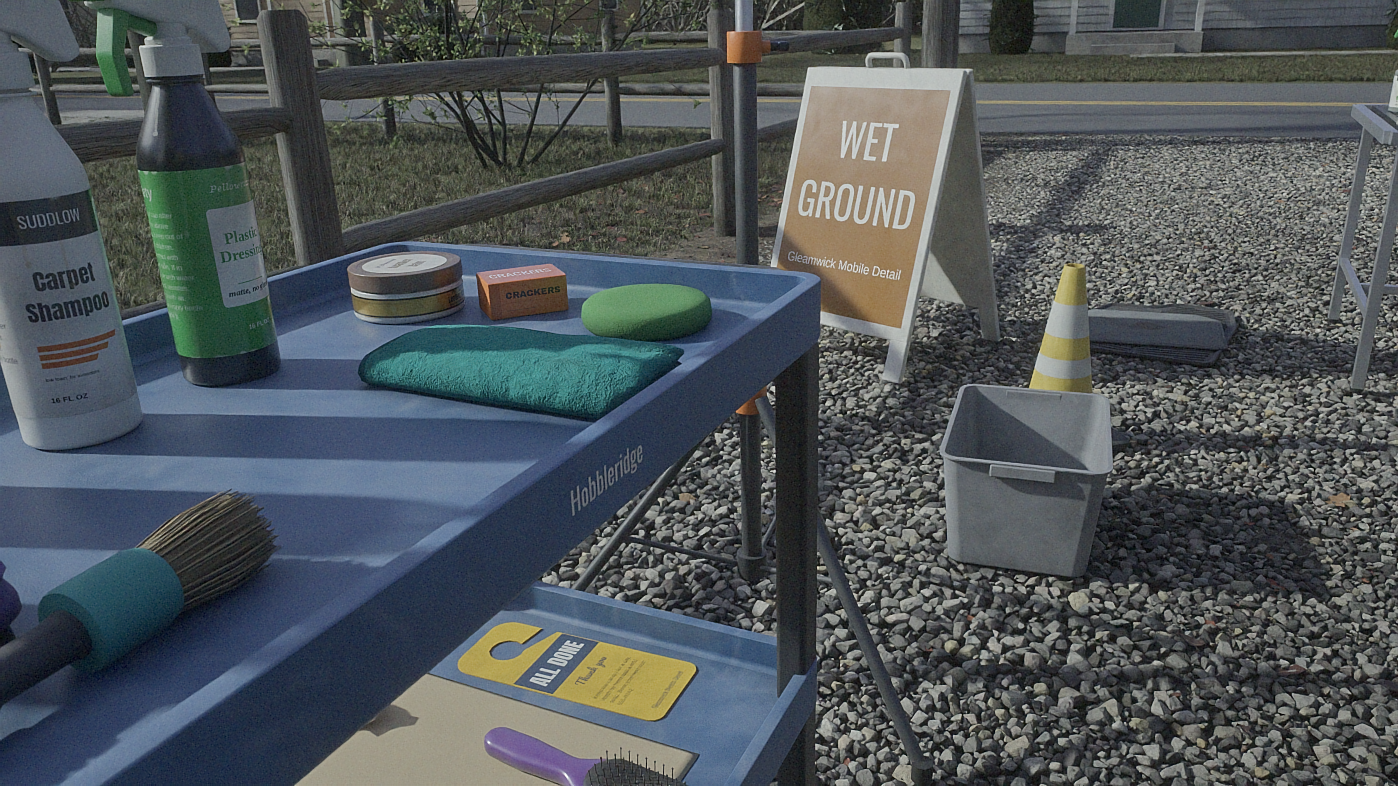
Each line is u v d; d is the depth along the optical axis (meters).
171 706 0.368
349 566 0.459
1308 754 1.548
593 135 9.696
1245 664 1.743
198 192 0.651
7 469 0.574
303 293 0.886
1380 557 2.061
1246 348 3.307
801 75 17.431
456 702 0.926
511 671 0.966
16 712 0.368
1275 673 1.725
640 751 0.857
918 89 3.041
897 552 2.167
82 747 0.348
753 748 0.812
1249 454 2.541
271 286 0.854
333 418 0.633
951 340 3.507
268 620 0.420
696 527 2.300
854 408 2.930
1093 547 2.145
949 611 1.938
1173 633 1.846
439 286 0.829
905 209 3.062
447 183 7.221
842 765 1.539
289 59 2.597
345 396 0.670
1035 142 8.369
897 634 1.859
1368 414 2.762
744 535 1.718
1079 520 1.954
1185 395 2.931
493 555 0.445
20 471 0.571
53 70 31.199
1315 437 2.655
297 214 2.727
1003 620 1.905
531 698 0.929
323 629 0.359
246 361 0.696
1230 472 2.464
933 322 3.677
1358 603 1.903
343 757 0.861
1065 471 1.916
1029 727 1.606
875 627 1.886
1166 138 8.378
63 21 0.562
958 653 1.810
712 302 0.855
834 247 3.238
